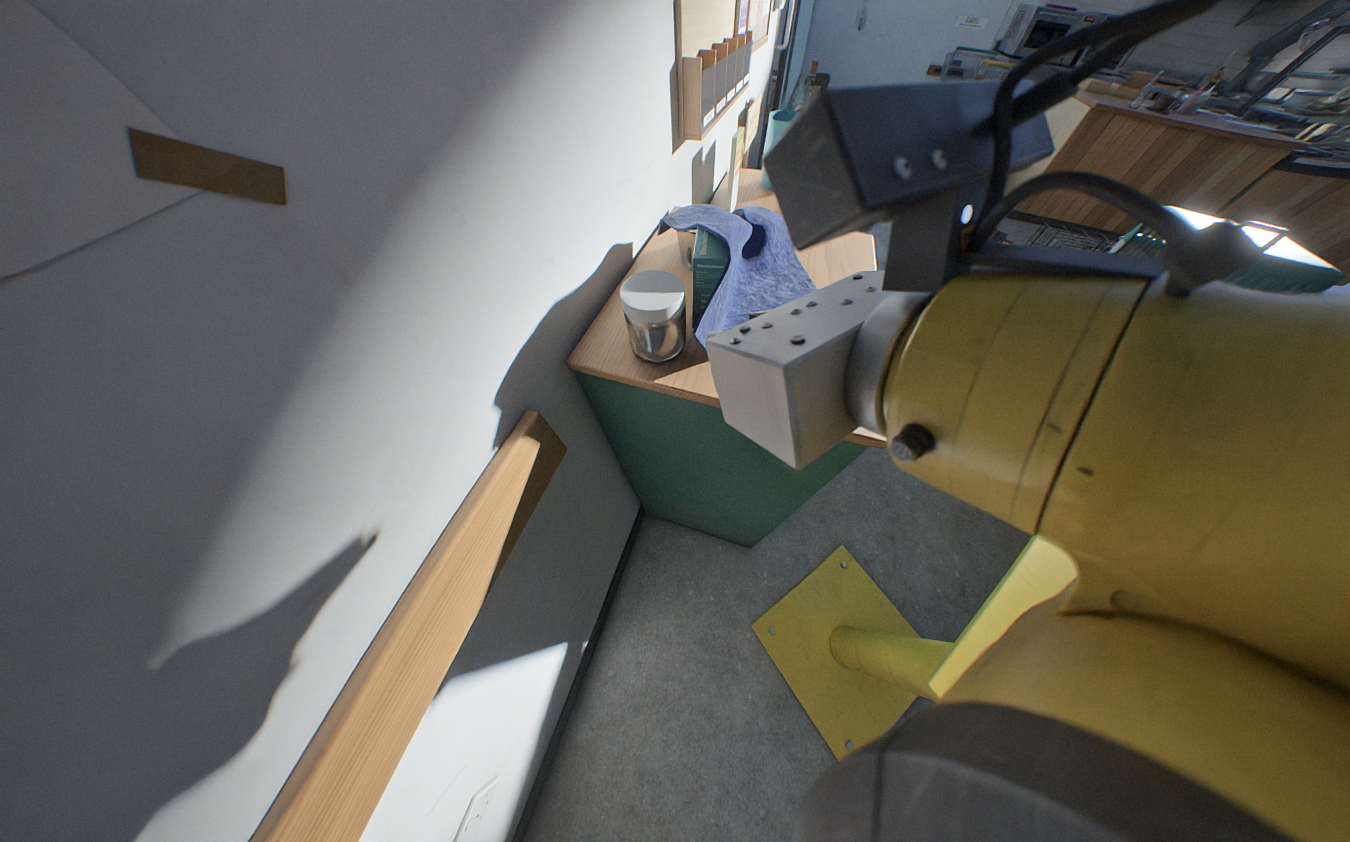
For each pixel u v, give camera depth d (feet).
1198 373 0.177
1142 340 0.200
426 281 0.790
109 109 0.314
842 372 0.434
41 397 0.320
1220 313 0.182
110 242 0.342
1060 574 1.287
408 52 0.605
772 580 3.590
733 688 3.039
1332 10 6.999
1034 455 0.245
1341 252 6.094
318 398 0.625
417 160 0.690
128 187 0.343
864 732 2.778
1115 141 6.376
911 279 0.367
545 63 0.946
